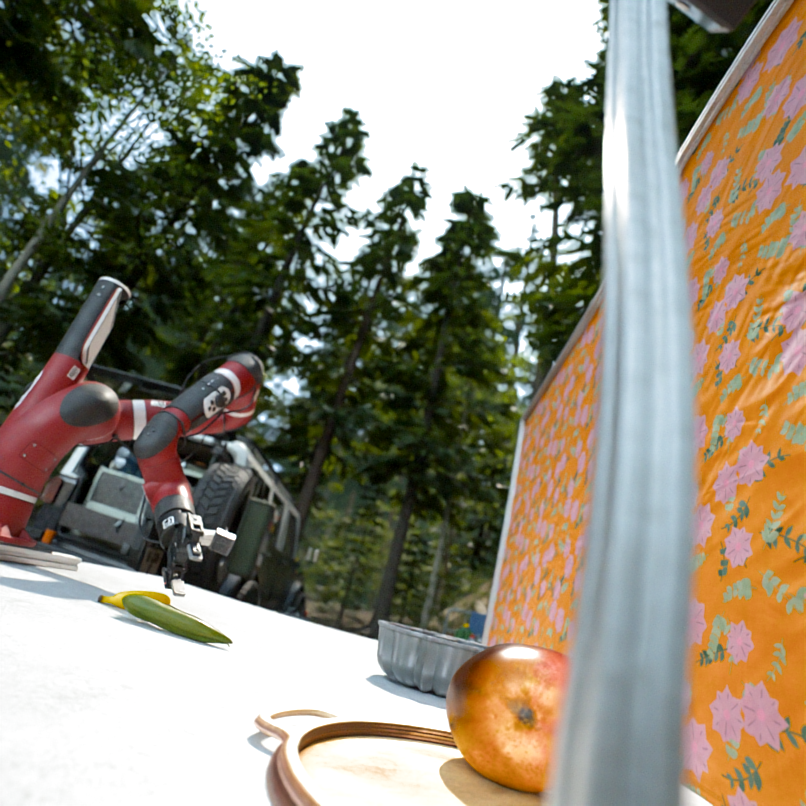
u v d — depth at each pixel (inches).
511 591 62.33
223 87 529.59
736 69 27.65
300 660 30.45
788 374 18.97
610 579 3.73
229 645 28.06
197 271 474.56
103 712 11.44
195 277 495.44
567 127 352.06
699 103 360.25
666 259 5.15
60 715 10.53
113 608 27.58
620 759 3.16
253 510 106.43
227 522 98.00
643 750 3.30
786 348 19.41
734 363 23.32
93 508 138.15
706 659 19.86
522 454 79.24
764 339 21.11
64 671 13.56
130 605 25.36
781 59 24.18
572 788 3.27
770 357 20.41
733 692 17.70
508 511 77.07
